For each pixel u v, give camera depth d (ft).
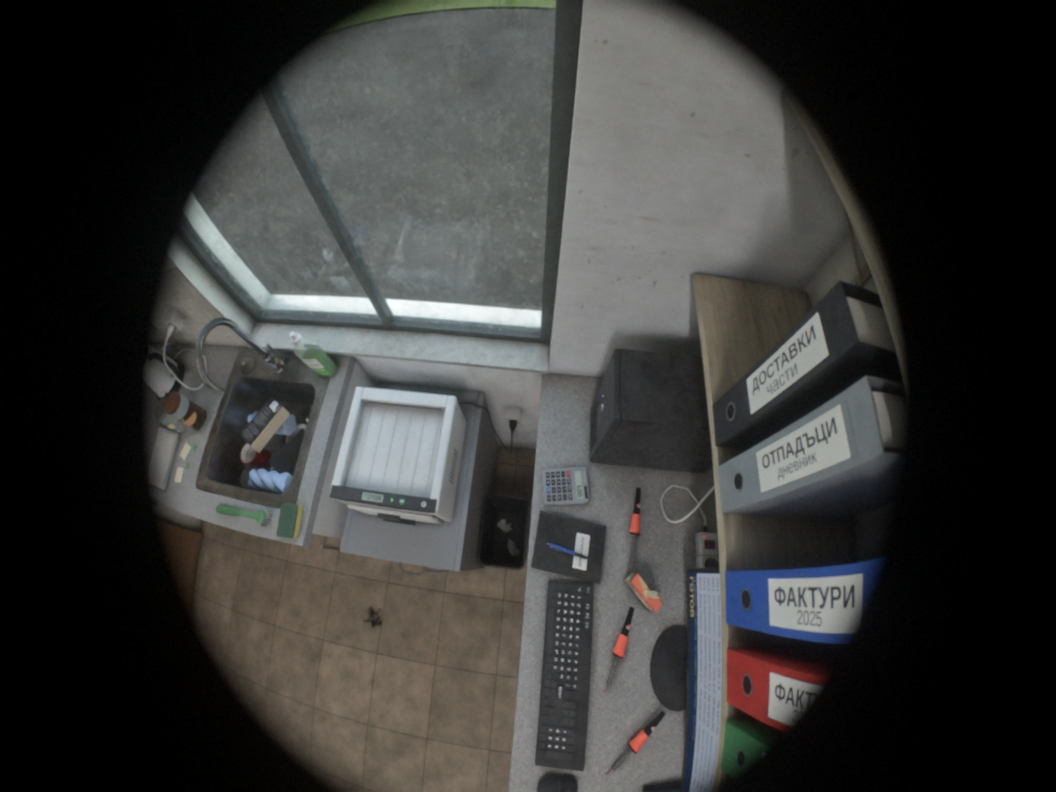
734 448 1.928
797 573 1.176
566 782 2.567
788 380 1.338
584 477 3.503
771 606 1.294
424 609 5.794
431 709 5.245
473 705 5.275
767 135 1.534
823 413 1.127
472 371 4.184
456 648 5.582
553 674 2.905
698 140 1.648
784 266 2.256
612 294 2.773
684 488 3.499
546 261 2.856
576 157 1.837
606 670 2.957
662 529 3.380
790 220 1.935
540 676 2.950
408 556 3.925
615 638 3.050
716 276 2.367
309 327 4.018
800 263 2.202
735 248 2.209
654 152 1.749
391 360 4.154
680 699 2.818
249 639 5.514
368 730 5.095
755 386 1.582
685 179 1.853
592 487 3.531
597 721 2.810
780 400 1.385
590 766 2.676
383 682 5.375
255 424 3.902
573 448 3.674
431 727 5.146
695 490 3.507
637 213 2.102
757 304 2.283
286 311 4.023
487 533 5.546
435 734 5.109
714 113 1.512
